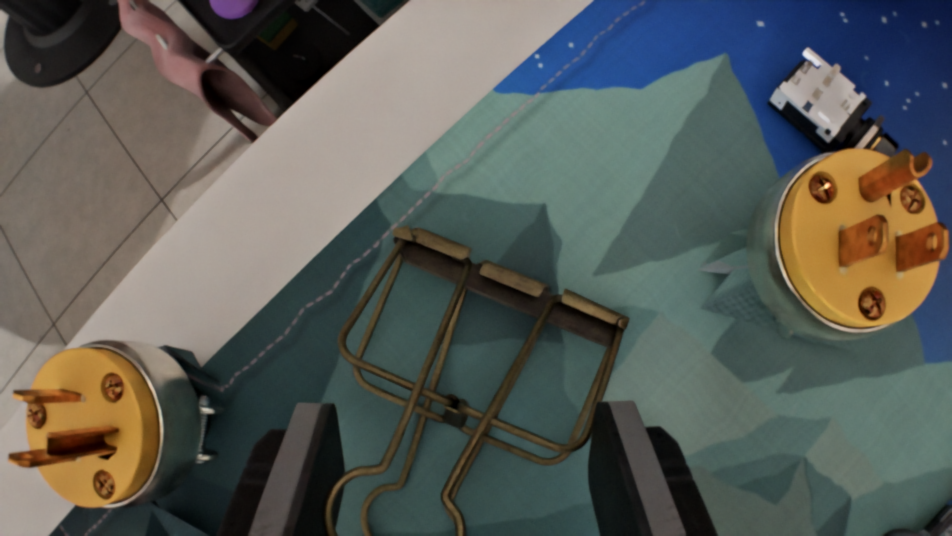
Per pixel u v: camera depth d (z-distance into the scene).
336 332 0.151
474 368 0.146
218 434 0.150
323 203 0.157
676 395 0.141
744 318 0.138
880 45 0.147
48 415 0.113
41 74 1.081
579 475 0.141
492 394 0.145
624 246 0.147
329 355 0.150
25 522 0.154
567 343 0.145
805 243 0.103
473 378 0.146
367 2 0.879
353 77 0.161
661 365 0.142
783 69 0.149
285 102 0.880
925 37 0.146
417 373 0.148
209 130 1.037
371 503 0.144
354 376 0.149
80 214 1.045
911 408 0.134
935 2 0.147
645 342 0.143
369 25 0.956
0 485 0.156
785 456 0.136
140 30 0.724
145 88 1.066
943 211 0.139
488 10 0.160
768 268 0.112
